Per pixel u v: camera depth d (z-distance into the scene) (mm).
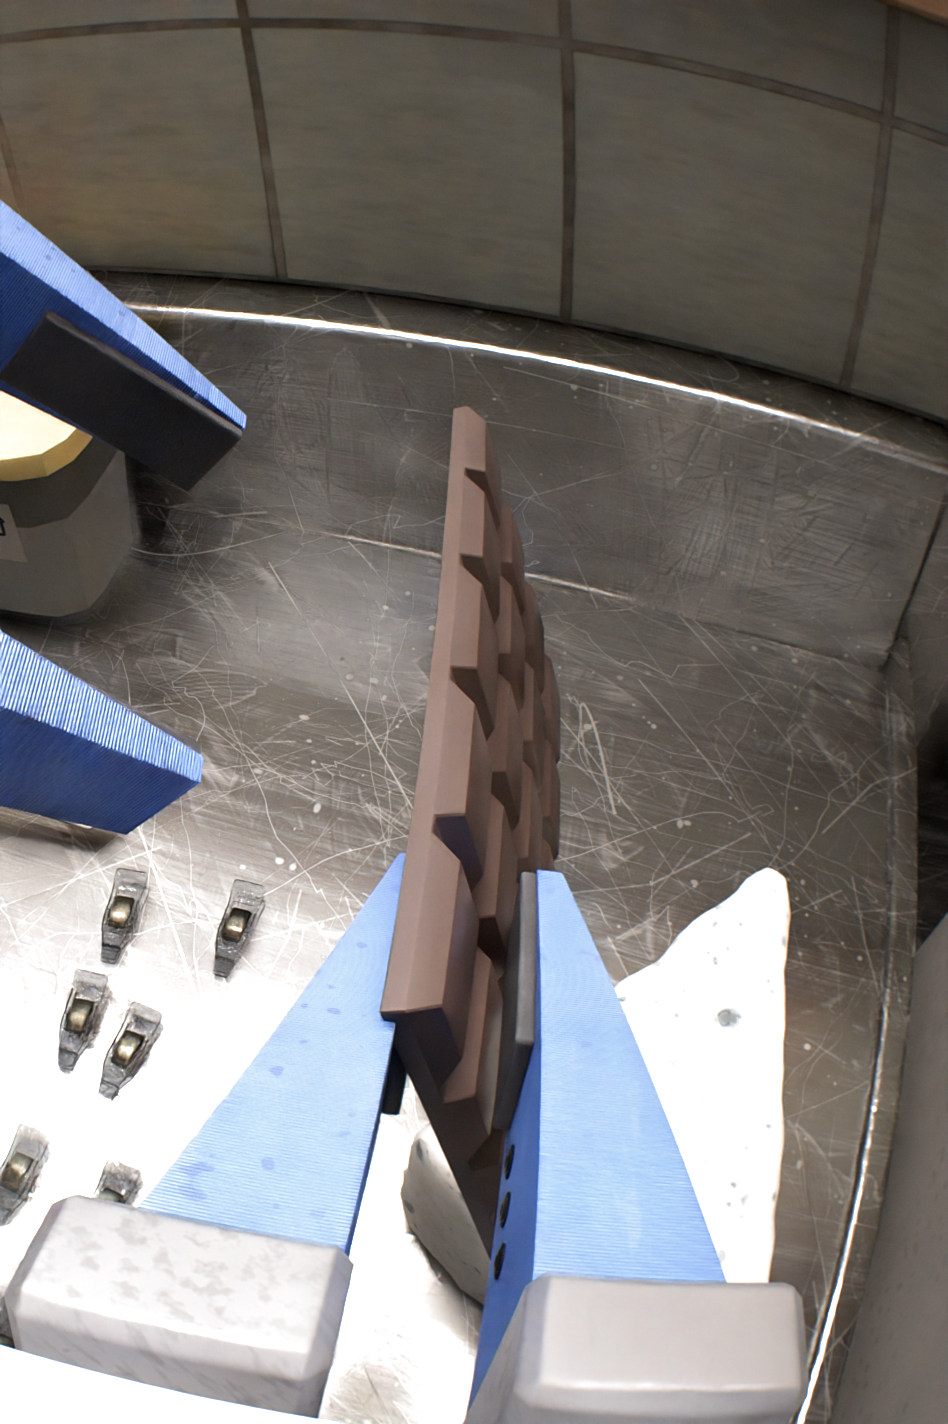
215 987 298
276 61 279
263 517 410
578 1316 58
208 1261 66
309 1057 93
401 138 284
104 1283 65
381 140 287
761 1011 192
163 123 314
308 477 383
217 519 419
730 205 245
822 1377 185
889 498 264
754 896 209
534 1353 57
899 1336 232
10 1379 54
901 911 256
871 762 293
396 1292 235
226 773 343
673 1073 190
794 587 311
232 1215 75
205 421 142
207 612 388
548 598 363
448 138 276
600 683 336
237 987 297
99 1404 52
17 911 326
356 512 386
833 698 312
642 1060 89
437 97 266
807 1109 235
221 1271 65
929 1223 248
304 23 264
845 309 248
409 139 283
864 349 254
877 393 262
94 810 114
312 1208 75
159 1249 68
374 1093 88
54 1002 304
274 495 398
